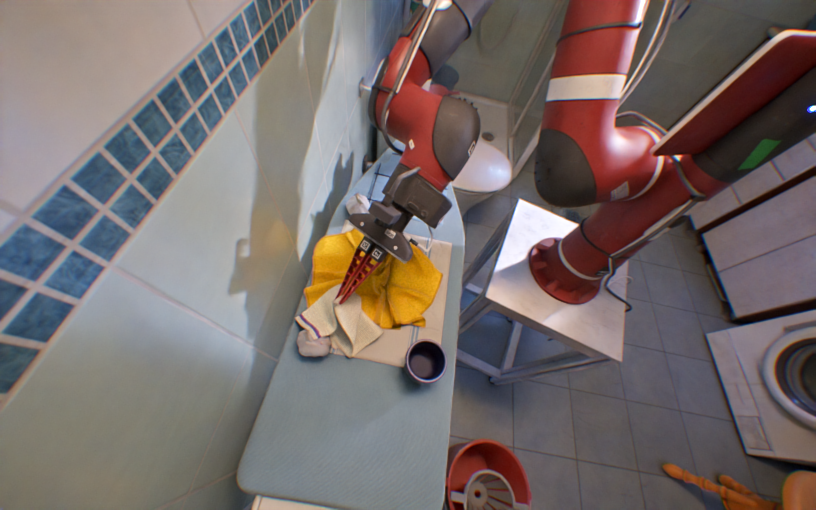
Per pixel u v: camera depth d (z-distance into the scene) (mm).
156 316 261
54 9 150
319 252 615
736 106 364
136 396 258
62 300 183
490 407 1321
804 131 358
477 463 1207
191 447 362
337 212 670
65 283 183
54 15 151
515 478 1025
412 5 995
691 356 1596
